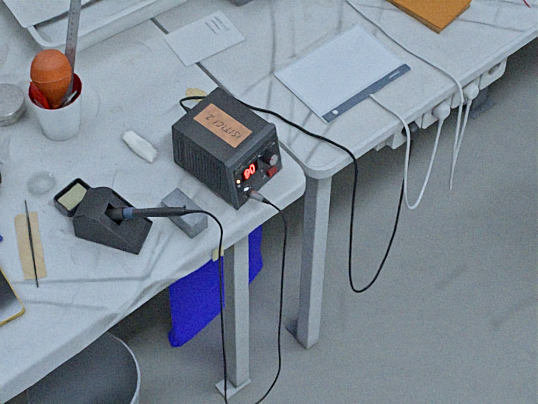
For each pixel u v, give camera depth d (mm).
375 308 2925
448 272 2995
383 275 2987
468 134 3290
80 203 2089
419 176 3192
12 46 2412
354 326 2891
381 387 2785
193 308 2799
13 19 2463
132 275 2058
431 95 2338
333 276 2984
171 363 2820
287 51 2408
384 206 3126
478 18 2480
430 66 2387
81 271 2062
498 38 2443
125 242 2066
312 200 2427
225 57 2395
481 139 3279
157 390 2773
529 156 3242
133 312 2909
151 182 2189
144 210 2035
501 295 2952
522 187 3173
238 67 2378
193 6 2491
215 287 2808
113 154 2231
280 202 2179
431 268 3002
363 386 2786
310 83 2346
